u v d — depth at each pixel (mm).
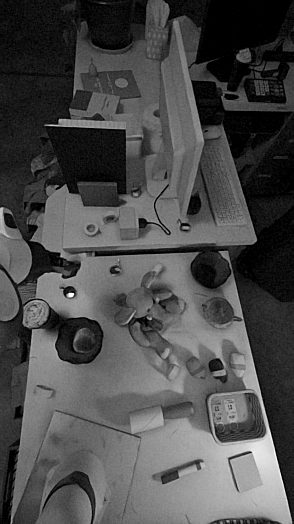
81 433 684
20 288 1478
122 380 757
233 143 1677
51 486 569
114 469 658
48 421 698
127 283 888
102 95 1103
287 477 1374
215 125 1179
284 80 1382
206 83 1098
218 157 1062
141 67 1325
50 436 676
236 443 669
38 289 852
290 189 2133
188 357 801
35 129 2315
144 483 660
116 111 1082
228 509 653
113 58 1338
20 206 1954
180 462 685
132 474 658
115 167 807
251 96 1262
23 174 2086
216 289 906
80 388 738
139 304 669
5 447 1325
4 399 1412
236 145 1671
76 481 542
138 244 879
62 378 745
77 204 928
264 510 659
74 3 1149
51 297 844
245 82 1301
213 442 710
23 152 2187
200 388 765
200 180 1027
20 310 295
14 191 2008
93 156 758
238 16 1123
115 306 850
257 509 658
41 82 2603
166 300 836
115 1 1216
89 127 660
